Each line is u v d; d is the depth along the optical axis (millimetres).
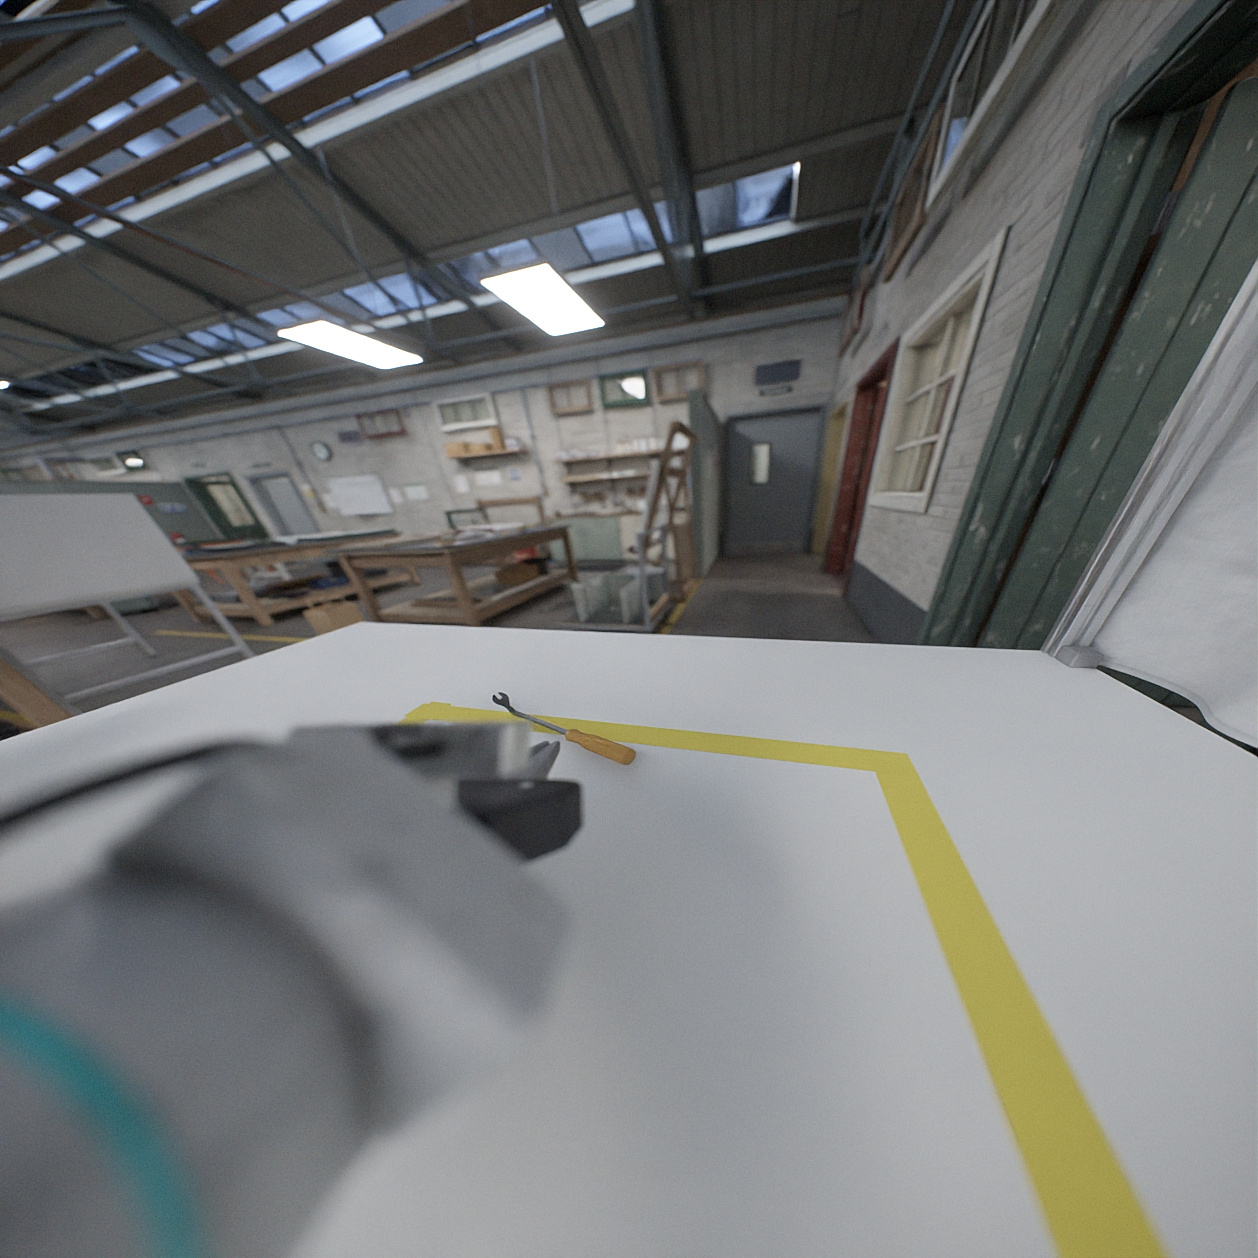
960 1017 178
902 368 2201
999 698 429
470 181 3885
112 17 2462
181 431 7089
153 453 7555
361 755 103
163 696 570
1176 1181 134
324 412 6155
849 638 2366
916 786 313
